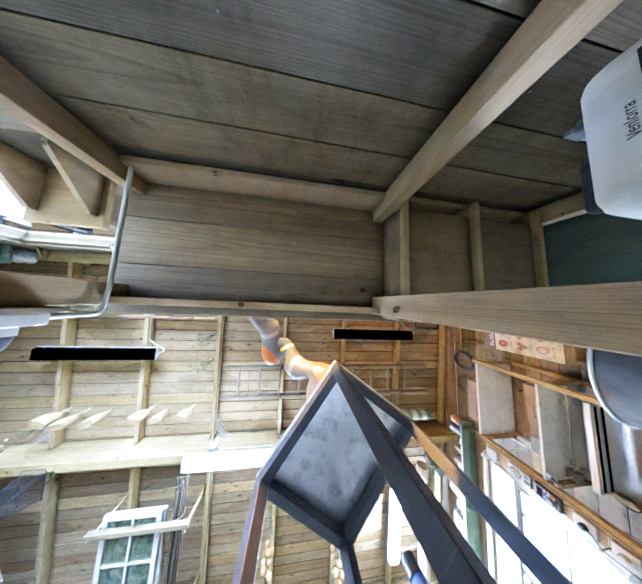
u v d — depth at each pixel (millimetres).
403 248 540
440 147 363
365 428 290
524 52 230
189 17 251
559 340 185
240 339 2246
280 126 403
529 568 260
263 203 627
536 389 1300
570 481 1232
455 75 301
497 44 263
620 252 516
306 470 522
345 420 554
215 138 439
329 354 2407
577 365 1373
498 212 663
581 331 171
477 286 570
